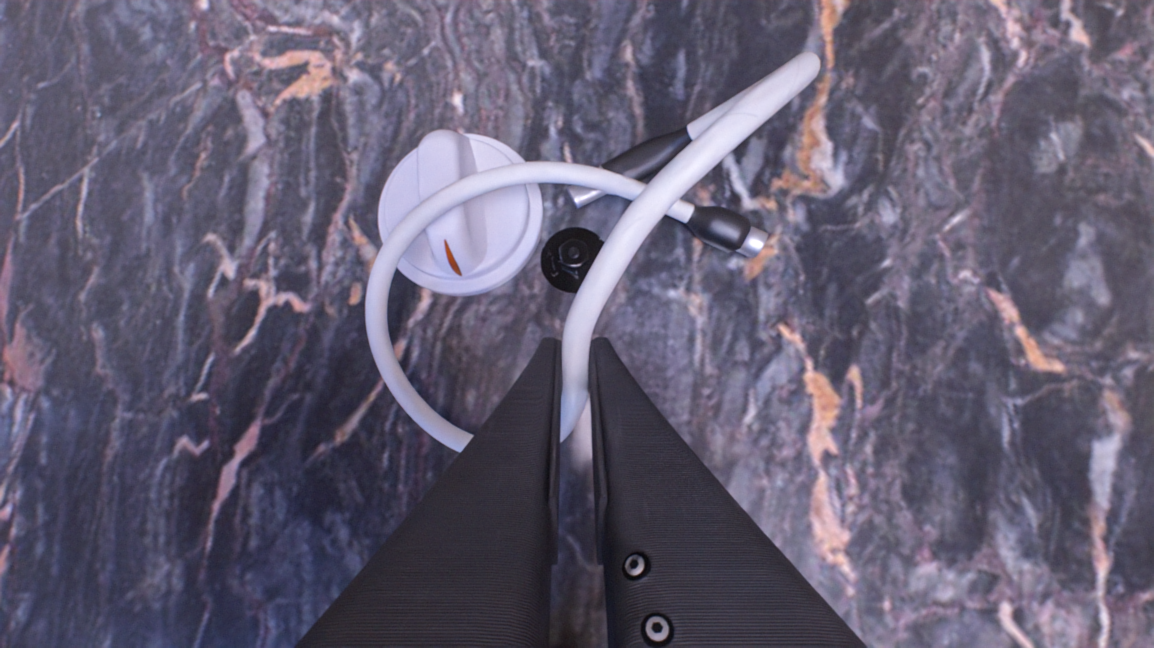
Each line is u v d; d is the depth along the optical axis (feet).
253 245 0.580
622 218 0.302
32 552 0.544
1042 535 0.498
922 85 0.567
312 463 0.543
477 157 0.543
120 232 0.590
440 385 0.547
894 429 0.518
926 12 0.578
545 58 0.593
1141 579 0.489
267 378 0.558
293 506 0.537
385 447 0.541
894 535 0.505
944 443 0.514
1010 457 0.509
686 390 0.534
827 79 0.573
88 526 0.545
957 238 0.542
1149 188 0.539
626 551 0.210
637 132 0.576
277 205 0.585
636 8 0.597
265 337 0.564
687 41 0.588
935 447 0.514
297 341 0.562
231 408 0.555
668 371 0.537
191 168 0.596
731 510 0.227
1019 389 0.518
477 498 0.233
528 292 0.556
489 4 0.607
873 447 0.517
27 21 0.635
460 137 0.508
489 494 0.235
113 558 0.539
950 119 0.560
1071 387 0.516
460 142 0.505
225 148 0.598
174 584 0.532
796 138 0.565
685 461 0.255
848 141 0.562
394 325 0.559
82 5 0.634
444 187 0.460
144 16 0.627
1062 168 0.546
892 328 0.532
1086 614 0.487
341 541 0.530
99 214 0.594
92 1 0.634
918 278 0.538
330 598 0.523
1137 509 0.497
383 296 0.485
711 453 0.524
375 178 0.583
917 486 0.510
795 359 0.533
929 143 0.557
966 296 0.533
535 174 0.475
